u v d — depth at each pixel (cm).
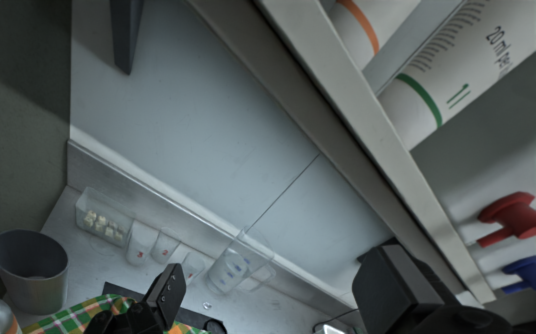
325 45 16.0
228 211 51.9
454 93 20.3
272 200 49.1
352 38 20.2
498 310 88.1
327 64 16.8
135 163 43.1
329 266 67.9
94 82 33.1
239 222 54.6
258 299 67.3
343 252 62.5
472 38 18.3
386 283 6.6
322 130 22.1
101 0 26.7
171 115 36.3
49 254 29.3
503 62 18.5
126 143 40.1
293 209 51.0
